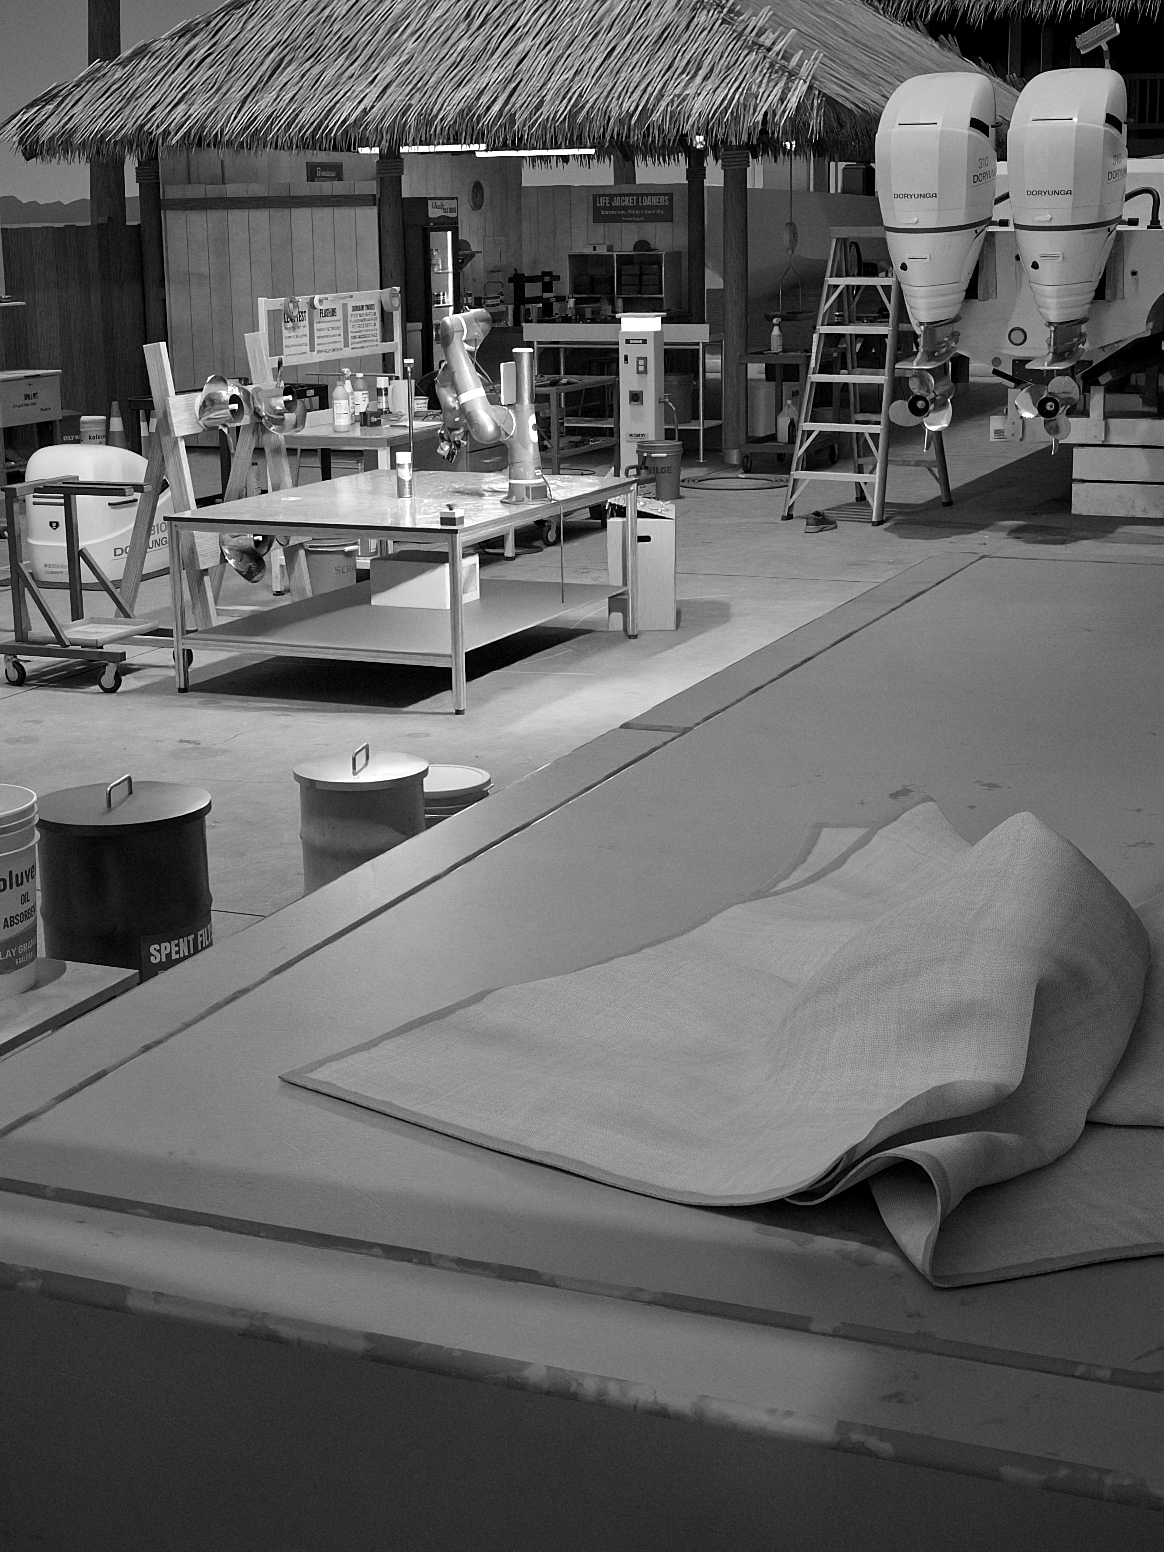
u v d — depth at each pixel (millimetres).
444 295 22096
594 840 812
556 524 13322
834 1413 425
